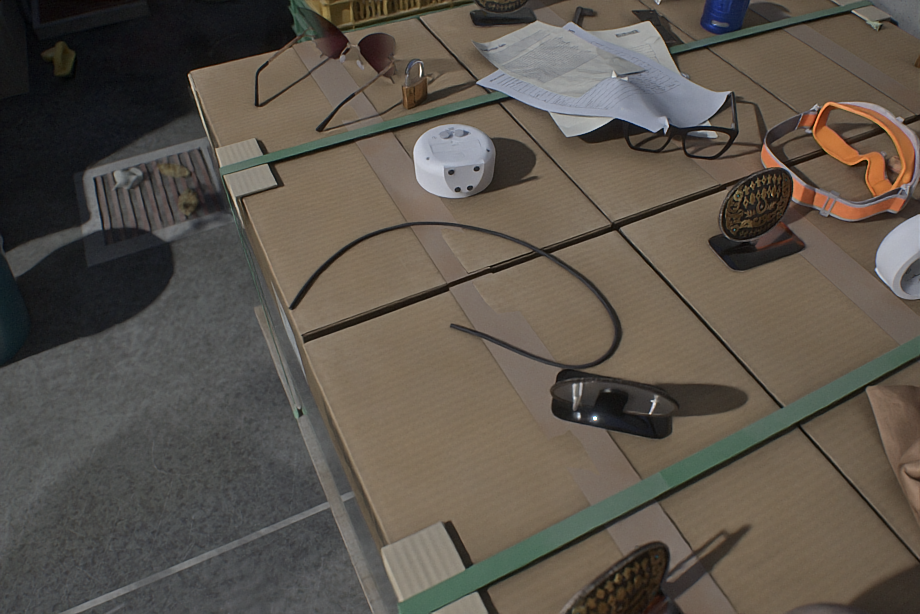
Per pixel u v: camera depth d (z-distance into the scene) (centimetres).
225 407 133.0
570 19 103.5
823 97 90.1
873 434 55.9
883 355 59.7
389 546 49.0
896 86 92.3
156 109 201.6
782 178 68.5
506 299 65.4
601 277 67.5
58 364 139.4
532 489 52.6
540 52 95.9
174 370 138.7
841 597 47.0
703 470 52.3
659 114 79.8
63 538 114.9
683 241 71.0
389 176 77.7
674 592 47.3
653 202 75.1
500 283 66.8
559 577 48.2
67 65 212.6
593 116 81.7
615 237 71.4
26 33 235.0
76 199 174.2
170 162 184.4
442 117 85.7
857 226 73.0
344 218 73.1
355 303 65.2
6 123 197.6
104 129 194.9
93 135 193.0
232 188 75.4
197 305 150.4
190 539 115.3
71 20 231.3
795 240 70.9
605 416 56.7
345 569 112.4
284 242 70.6
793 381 59.4
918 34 105.9
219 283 154.8
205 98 88.6
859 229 72.6
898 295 64.7
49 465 124.1
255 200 75.0
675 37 100.2
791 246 70.3
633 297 65.8
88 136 192.7
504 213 73.6
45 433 128.5
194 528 116.6
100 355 141.0
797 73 94.1
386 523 50.8
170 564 112.4
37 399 133.6
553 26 100.2
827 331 63.1
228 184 77.7
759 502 51.9
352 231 71.8
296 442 128.1
